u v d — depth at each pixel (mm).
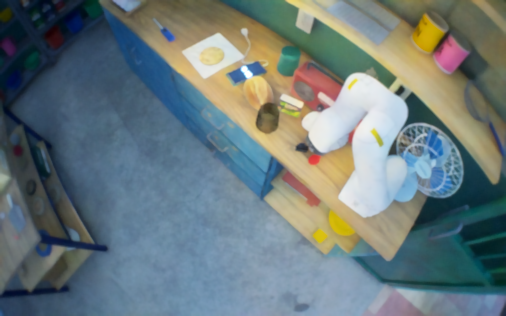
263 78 1024
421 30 533
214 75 1016
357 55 905
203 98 1062
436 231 687
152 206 1630
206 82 1000
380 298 1463
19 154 1157
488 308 1343
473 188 802
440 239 711
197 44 1079
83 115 1854
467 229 955
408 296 1462
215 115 1102
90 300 1298
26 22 1410
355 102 537
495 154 471
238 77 1007
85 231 1355
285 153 906
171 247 1538
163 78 1324
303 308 1436
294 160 899
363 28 572
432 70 551
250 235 1611
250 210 1674
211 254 1545
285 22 1055
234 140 1151
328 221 1222
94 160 1713
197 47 1072
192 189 1699
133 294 1376
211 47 1066
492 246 757
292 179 1210
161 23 1138
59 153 1703
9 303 1084
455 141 770
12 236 711
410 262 1001
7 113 1100
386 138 460
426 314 1389
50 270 1064
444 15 504
